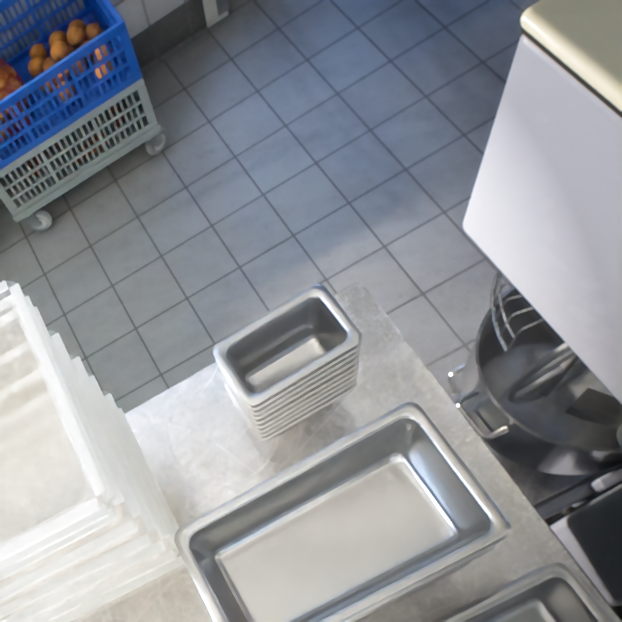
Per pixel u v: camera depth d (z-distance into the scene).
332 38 2.362
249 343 0.934
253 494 0.782
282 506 0.837
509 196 0.910
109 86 2.138
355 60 2.302
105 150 2.296
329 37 2.368
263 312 2.119
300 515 0.851
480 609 0.793
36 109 2.214
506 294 1.317
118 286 2.330
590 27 0.684
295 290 2.107
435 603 0.968
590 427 1.477
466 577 0.966
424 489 0.810
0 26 2.189
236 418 1.155
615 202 0.736
